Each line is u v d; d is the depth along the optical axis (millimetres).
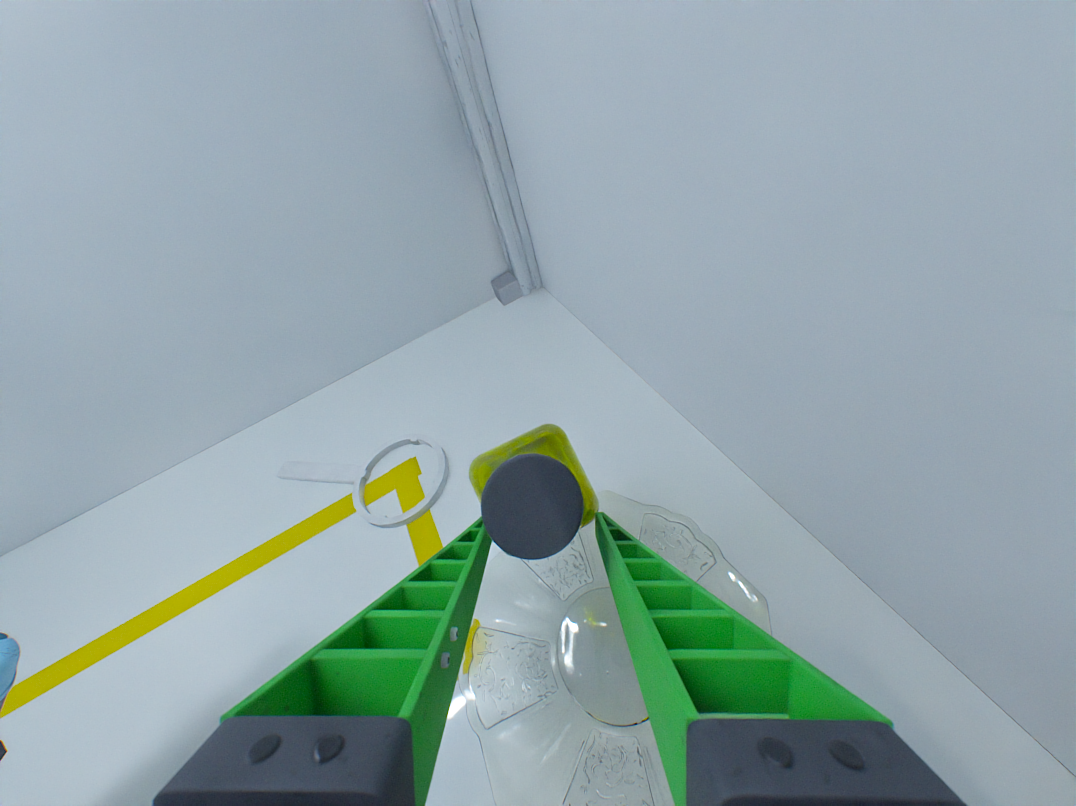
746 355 307
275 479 553
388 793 58
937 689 276
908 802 54
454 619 101
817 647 305
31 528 585
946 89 142
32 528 585
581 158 372
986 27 127
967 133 142
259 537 498
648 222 331
